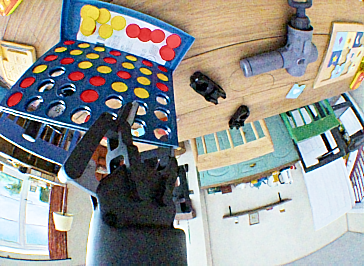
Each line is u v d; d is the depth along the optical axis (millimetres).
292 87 311
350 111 1075
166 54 224
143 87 179
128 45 198
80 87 122
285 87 319
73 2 95
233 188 1729
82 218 1594
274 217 1254
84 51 151
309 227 897
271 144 481
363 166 939
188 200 136
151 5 144
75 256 1042
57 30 126
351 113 1055
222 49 228
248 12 152
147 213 83
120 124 99
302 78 278
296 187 1297
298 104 396
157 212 91
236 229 1401
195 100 362
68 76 120
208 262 1109
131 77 176
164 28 184
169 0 140
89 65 149
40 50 140
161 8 151
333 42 131
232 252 1229
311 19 118
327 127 384
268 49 216
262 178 1327
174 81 298
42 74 95
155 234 54
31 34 99
